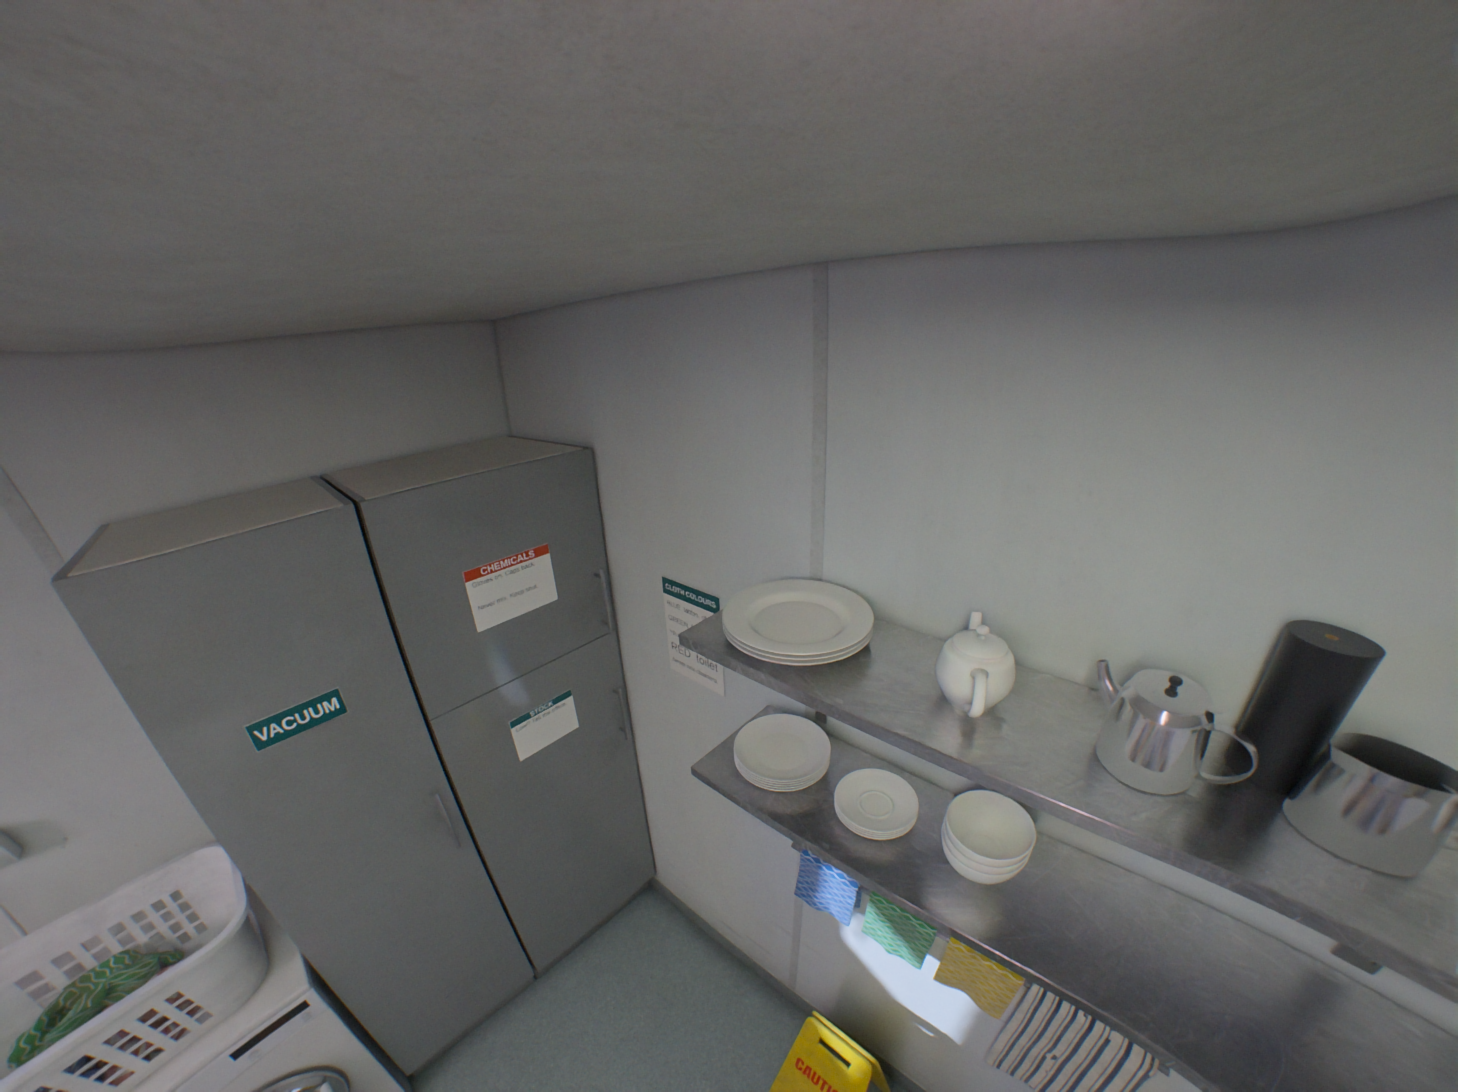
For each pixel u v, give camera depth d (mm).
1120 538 645
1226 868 428
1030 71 198
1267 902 408
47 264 371
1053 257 597
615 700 1695
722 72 210
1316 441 468
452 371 1542
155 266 400
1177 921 653
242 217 318
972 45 182
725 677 1337
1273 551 522
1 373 852
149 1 139
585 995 1740
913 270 725
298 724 995
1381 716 489
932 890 770
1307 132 247
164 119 192
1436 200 384
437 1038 1411
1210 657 599
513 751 1436
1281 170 296
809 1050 1191
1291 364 464
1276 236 443
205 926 1177
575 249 611
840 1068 1124
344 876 1120
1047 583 732
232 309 681
